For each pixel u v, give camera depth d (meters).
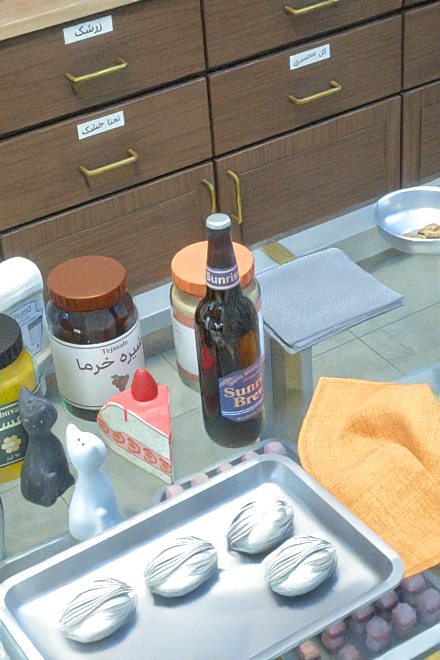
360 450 1.231
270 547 1.125
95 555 1.125
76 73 2.484
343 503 1.165
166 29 2.543
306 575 1.068
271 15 2.659
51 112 2.495
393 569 1.074
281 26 2.685
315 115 2.846
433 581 1.417
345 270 1.472
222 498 1.181
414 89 2.974
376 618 1.360
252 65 2.693
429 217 1.549
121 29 2.490
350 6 2.755
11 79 2.417
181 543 1.100
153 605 1.091
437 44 2.937
